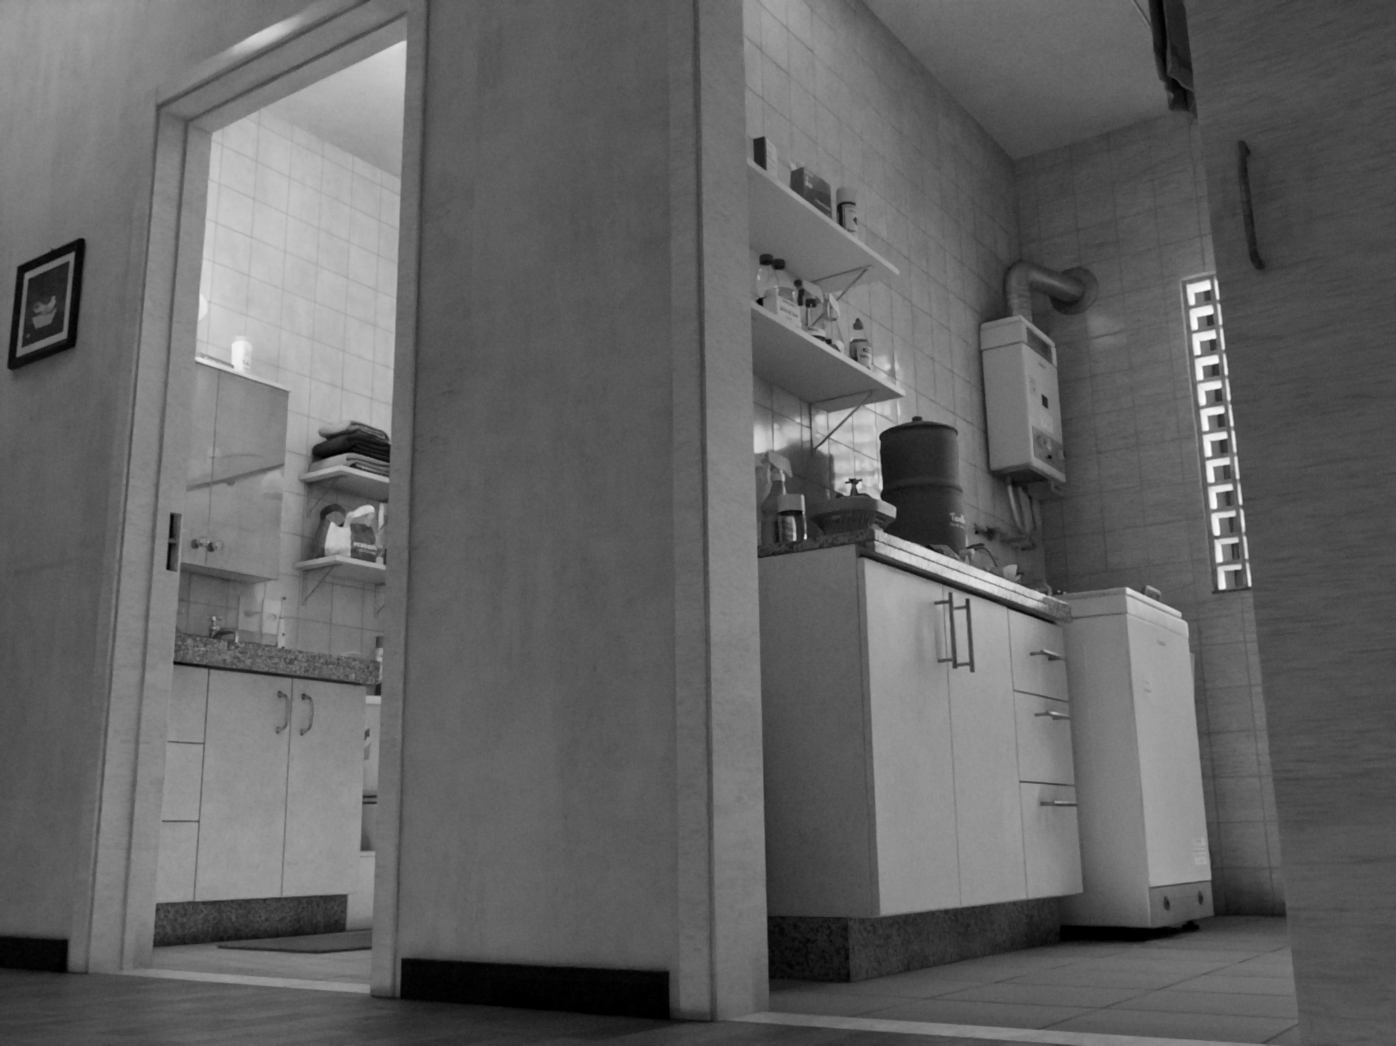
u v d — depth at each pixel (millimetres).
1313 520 1650
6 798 3288
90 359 3434
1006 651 3306
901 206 4517
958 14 4575
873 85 4469
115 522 3210
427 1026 2040
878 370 4180
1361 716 1580
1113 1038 1815
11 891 3203
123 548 3193
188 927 3859
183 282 3427
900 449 3759
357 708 4413
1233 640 4731
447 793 2457
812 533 3677
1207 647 4777
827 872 2659
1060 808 3459
